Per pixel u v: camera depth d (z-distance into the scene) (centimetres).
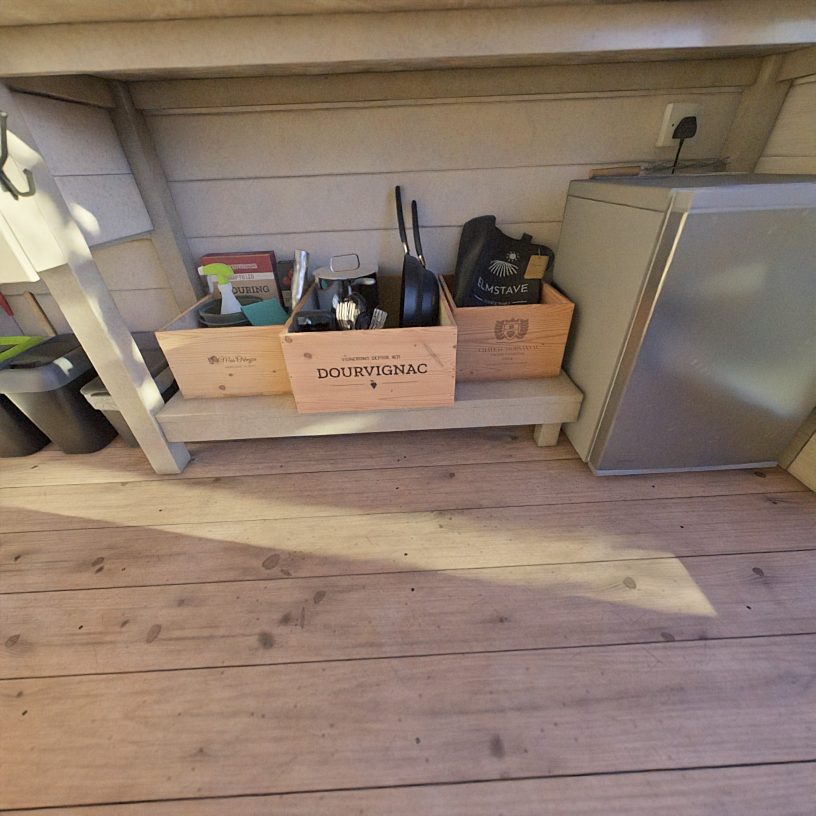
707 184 63.3
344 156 97.7
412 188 102.4
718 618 62.9
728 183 63.6
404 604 66.8
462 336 89.5
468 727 51.9
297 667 58.9
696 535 76.7
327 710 54.1
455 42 53.8
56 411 96.1
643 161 101.3
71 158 74.3
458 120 94.3
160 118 91.9
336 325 103.7
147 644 62.7
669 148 99.3
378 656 59.9
